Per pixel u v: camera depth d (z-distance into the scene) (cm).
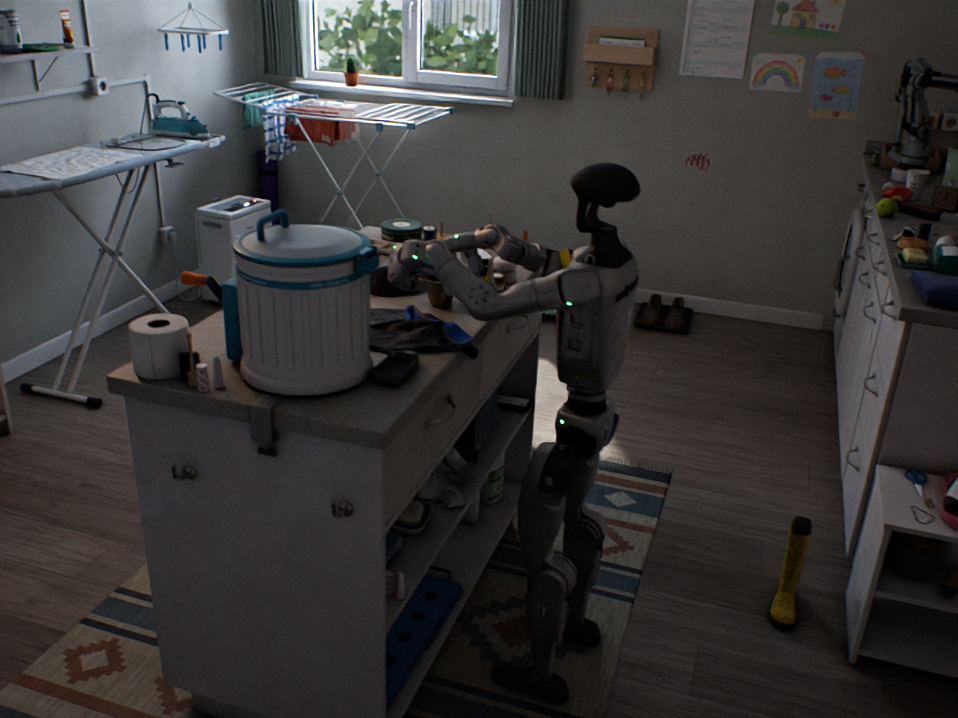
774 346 446.0
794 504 315.5
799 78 427.6
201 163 483.5
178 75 453.4
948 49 403.7
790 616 255.9
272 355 171.9
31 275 383.9
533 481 202.5
